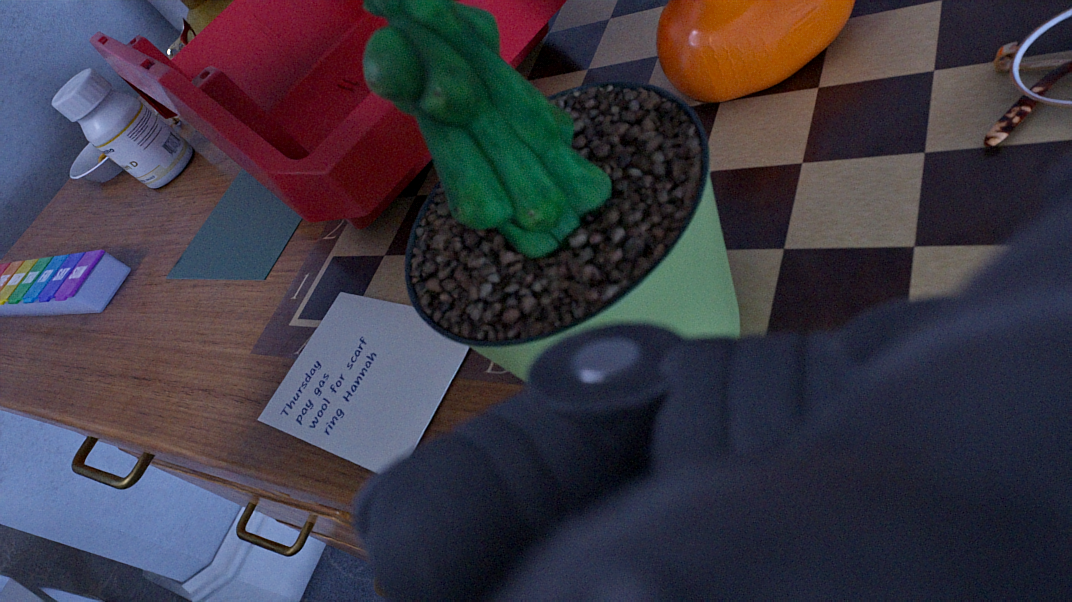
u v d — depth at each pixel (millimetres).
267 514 853
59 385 491
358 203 344
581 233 199
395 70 156
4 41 884
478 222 183
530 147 184
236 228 498
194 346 434
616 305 179
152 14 1030
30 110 907
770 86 316
